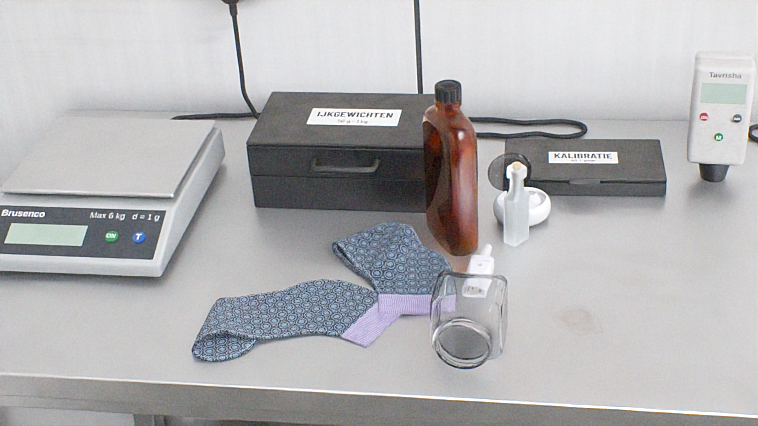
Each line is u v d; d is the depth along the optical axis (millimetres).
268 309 1350
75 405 1349
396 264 1400
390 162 1482
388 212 1523
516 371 1237
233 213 1543
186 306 1371
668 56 1650
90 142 1586
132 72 1796
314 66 1743
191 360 1285
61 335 1338
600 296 1341
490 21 1662
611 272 1380
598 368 1233
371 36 1703
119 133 1604
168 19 1738
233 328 1301
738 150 1496
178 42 1756
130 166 1522
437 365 1253
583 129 1671
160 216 1445
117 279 1428
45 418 2224
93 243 1432
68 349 1315
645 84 1678
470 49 1690
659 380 1212
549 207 1469
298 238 1482
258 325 1320
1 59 1819
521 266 1401
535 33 1662
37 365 1293
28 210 1475
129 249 1420
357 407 1234
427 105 1558
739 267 1374
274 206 1545
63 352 1310
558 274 1383
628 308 1319
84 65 1802
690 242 1424
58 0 1750
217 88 1788
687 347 1255
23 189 1488
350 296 1363
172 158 1534
